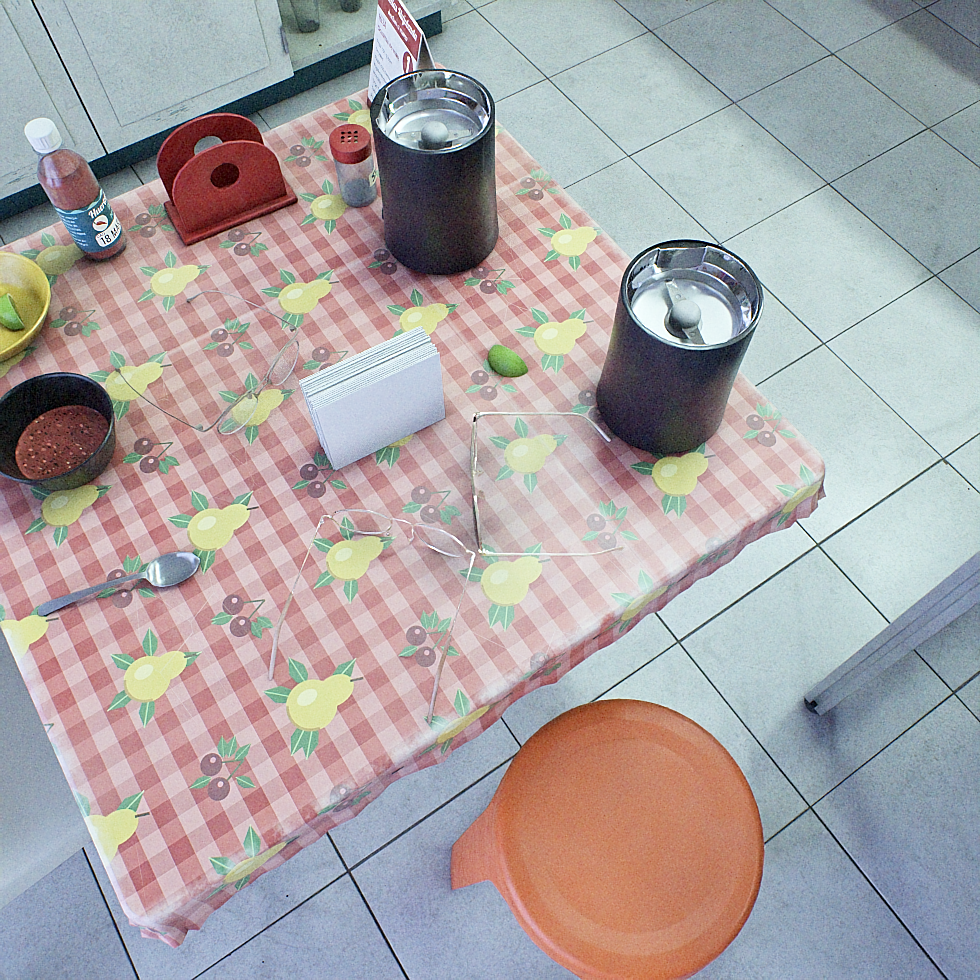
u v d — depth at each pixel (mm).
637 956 900
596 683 1485
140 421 843
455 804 1396
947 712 1462
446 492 808
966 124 2109
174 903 650
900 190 2009
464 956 1298
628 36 2259
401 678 728
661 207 1985
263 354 879
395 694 722
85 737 706
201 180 898
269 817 678
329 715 714
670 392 741
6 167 1807
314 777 692
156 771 694
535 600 759
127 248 944
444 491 808
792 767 1422
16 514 798
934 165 2046
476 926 1316
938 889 1339
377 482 812
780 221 1966
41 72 1708
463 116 862
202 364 874
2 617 752
